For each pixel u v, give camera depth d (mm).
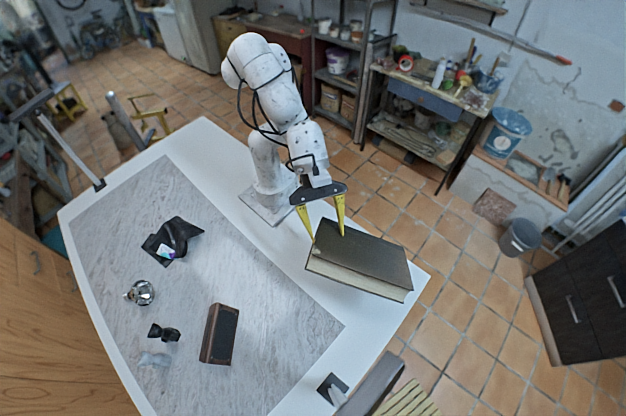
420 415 1013
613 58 866
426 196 1893
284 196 816
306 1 2081
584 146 1233
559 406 942
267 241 779
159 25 3240
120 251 738
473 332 1268
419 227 1720
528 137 1502
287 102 456
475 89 1426
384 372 246
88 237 765
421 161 2089
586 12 851
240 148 1046
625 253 755
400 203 1850
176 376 528
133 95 2976
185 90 2955
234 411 489
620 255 779
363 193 1907
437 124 1896
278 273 713
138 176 950
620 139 987
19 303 584
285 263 734
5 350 421
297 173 510
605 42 858
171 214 835
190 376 531
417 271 715
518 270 1490
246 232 797
